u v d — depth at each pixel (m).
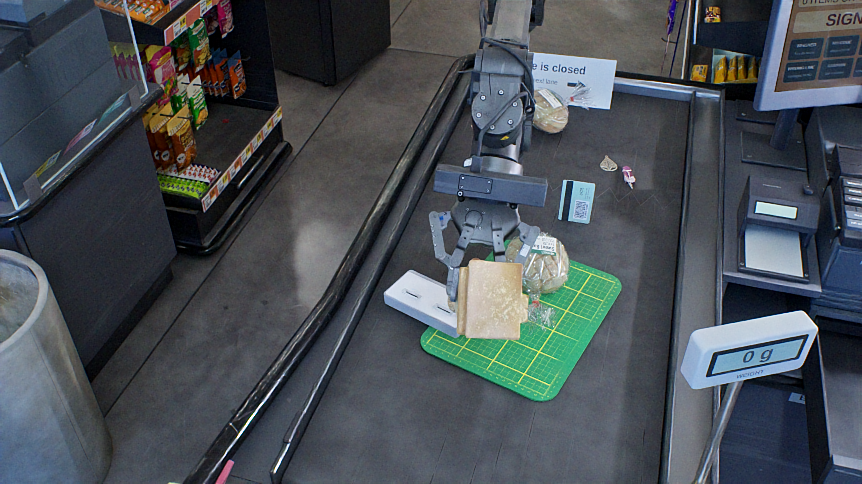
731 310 1.526
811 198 1.346
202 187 2.615
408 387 1.150
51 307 1.726
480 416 1.111
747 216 1.347
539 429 1.095
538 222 1.438
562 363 1.181
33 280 1.840
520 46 1.023
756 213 1.344
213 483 1.025
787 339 0.787
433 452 1.066
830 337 1.448
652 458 1.060
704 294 1.281
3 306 1.935
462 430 1.093
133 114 2.081
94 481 1.965
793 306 1.480
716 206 1.456
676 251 1.378
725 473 1.676
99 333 2.228
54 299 1.762
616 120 1.701
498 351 1.199
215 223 2.729
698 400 1.119
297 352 1.173
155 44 2.226
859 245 1.264
